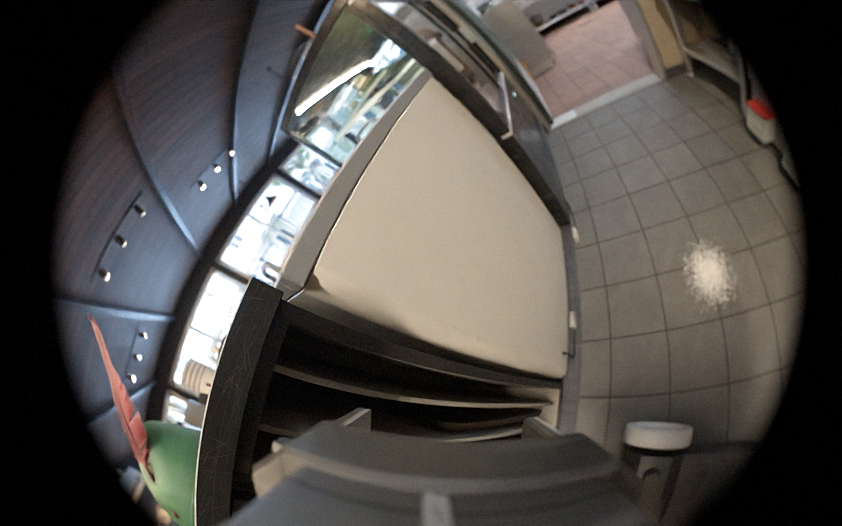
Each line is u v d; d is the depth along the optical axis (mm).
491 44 969
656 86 702
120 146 538
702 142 466
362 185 280
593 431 499
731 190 349
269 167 4602
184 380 273
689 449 206
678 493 140
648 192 673
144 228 1253
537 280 588
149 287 1648
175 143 1204
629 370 515
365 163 291
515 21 1399
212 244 3471
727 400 208
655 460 226
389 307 269
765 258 211
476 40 931
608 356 593
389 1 424
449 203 394
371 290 257
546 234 745
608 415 493
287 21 1389
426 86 463
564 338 669
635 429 326
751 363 182
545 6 2081
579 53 1449
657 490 176
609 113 966
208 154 1949
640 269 620
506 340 419
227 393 108
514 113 797
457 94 571
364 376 435
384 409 445
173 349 2474
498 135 667
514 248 529
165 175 1292
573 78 1372
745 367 196
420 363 276
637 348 526
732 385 213
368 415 112
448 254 360
